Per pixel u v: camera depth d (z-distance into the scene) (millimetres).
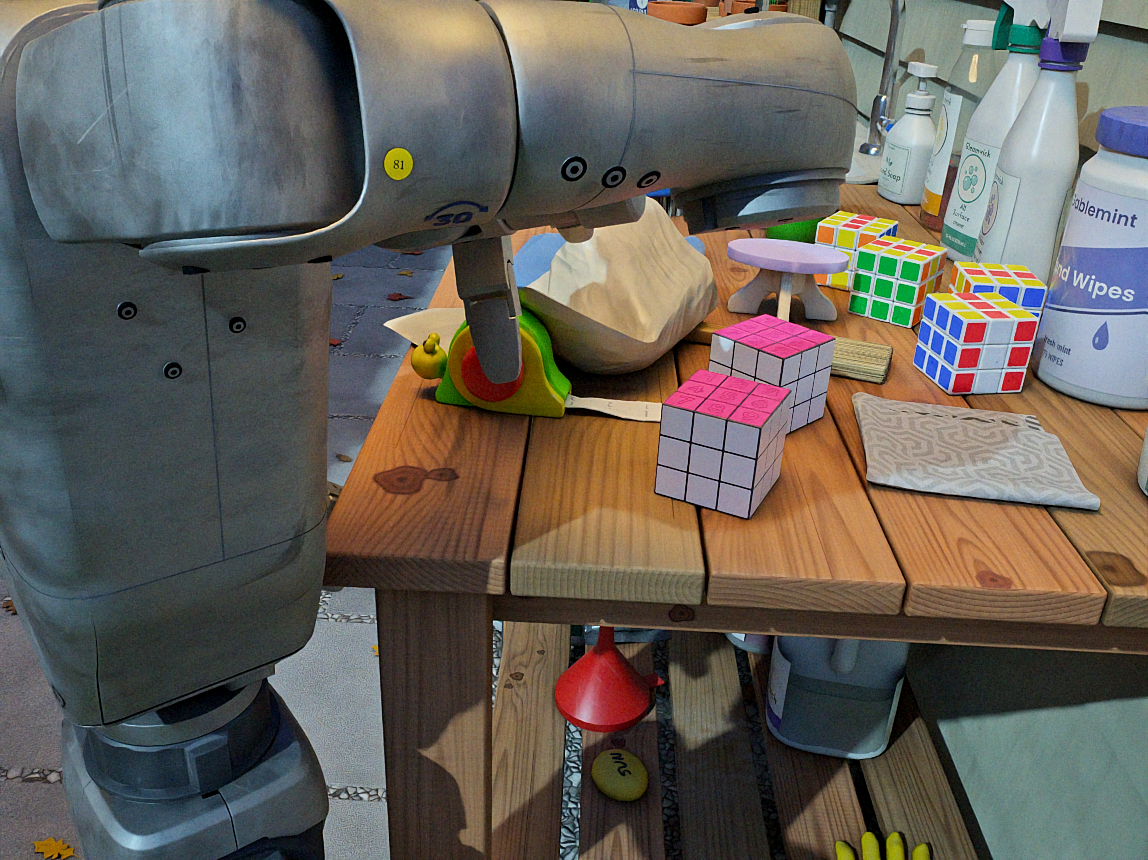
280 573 417
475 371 642
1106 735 910
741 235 1079
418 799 624
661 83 308
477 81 283
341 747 1566
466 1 295
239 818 490
